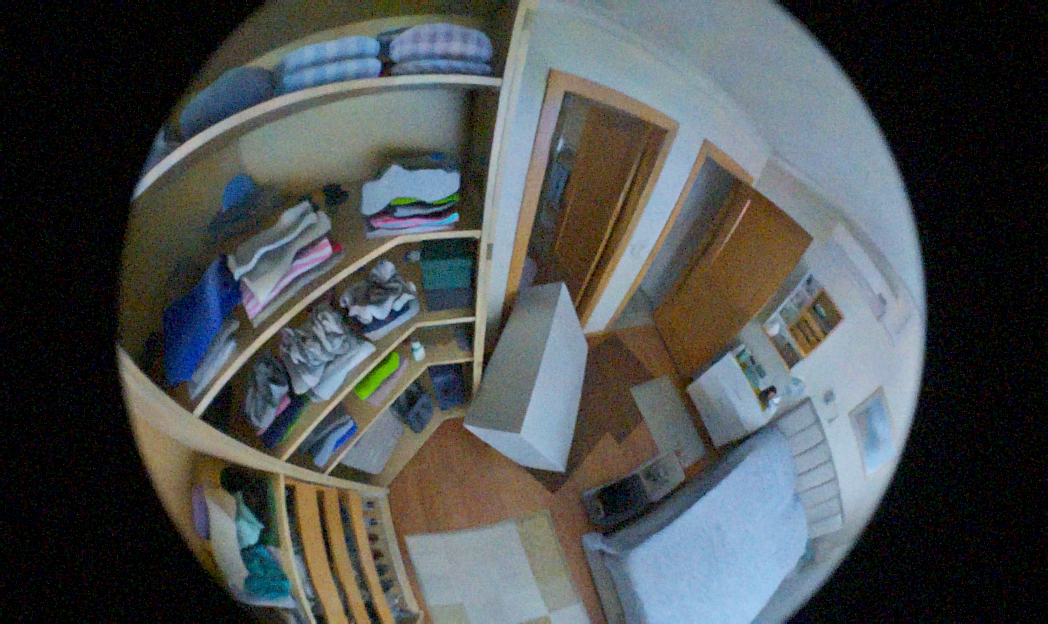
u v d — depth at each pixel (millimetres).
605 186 1640
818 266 997
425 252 764
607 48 630
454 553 1102
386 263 839
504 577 1026
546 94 798
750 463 1133
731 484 1037
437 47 279
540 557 1162
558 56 661
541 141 983
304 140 590
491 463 1617
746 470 1092
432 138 836
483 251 713
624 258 1816
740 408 1568
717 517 884
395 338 814
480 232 669
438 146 873
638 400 2158
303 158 646
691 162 1218
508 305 1842
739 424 1553
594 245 1902
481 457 1635
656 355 2584
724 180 1736
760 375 1601
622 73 741
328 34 274
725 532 793
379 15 295
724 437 1696
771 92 355
